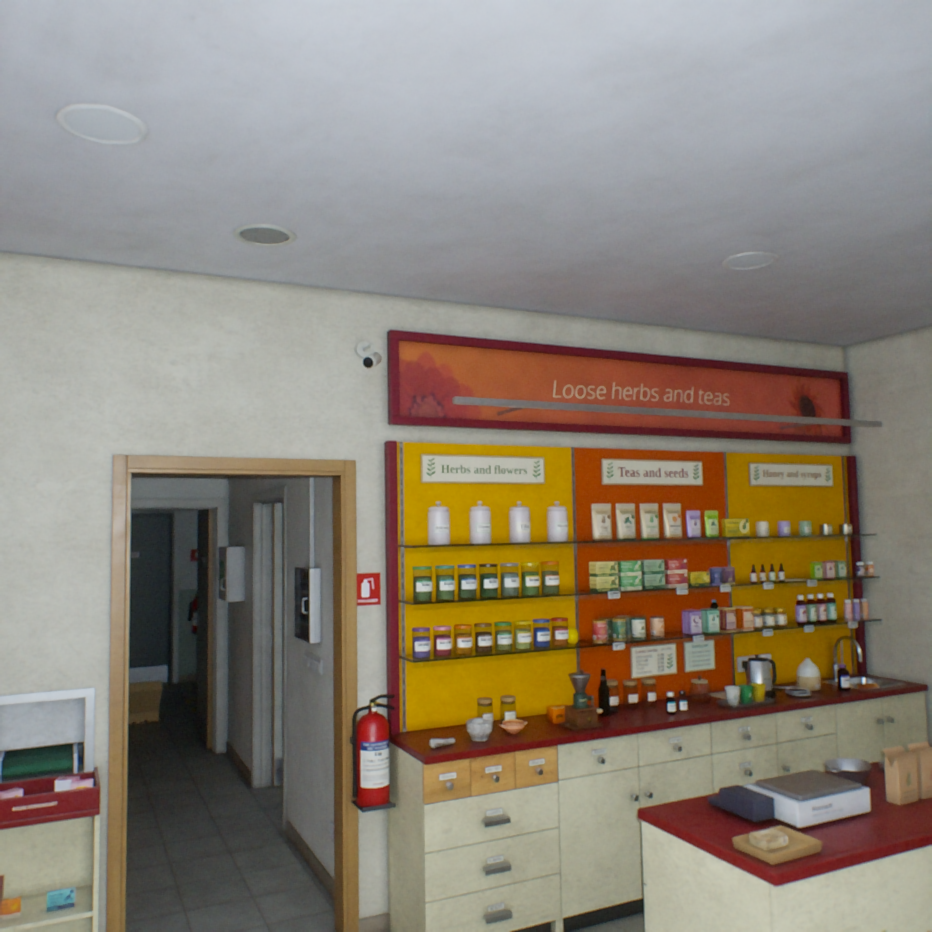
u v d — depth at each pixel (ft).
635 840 12.878
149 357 11.729
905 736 15.630
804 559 16.757
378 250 11.204
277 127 7.750
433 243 10.965
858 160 8.659
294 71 6.811
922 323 15.843
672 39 6.449
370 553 12.918
